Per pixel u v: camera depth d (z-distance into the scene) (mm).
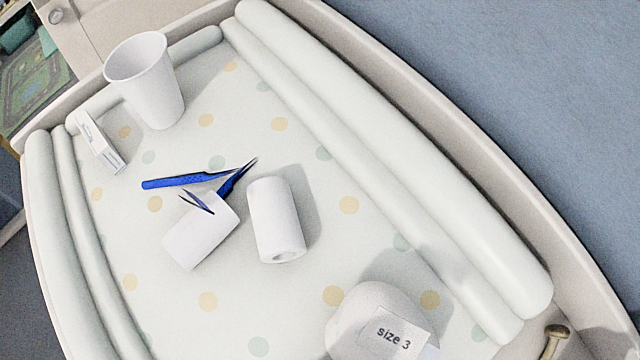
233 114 418
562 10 178
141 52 369
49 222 303
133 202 362
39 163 344
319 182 369
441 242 313
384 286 261
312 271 323
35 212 307
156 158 390
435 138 371
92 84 430
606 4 139
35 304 1075
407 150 335
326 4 423
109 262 325
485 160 315
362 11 398
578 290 257
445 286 308
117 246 335
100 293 290
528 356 277
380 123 351
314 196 361
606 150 201
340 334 242
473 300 286
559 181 270
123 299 305
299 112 403
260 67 439
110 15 521
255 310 304
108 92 424
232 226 322
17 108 1702
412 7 323
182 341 287
